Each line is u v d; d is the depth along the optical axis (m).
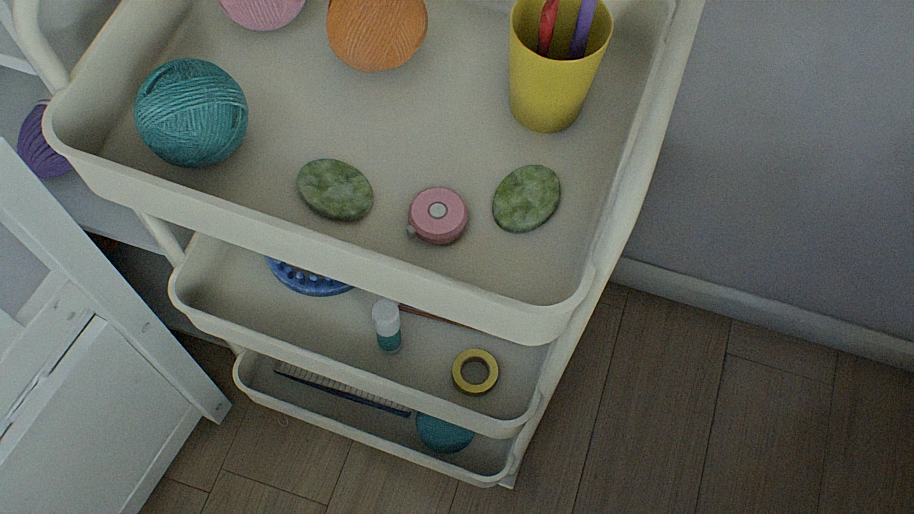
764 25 0.827
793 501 1.255
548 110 0.628
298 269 0.936
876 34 0.793
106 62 0.619
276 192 0.635
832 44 0.820
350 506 1.243
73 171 1.010
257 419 1.298
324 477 1.261
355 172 0.634
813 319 1.309
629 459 1.279
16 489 0.880
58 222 0.713
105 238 1.300
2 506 0.869
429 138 0.659
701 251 1.251
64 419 0.901
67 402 0.892
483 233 0.622
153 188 0.572
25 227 0.677
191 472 1.262
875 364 1.352
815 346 1.365
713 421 1.307
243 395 1.315
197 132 0.590
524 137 0.660
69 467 0.964
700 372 1.342
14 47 0.660
